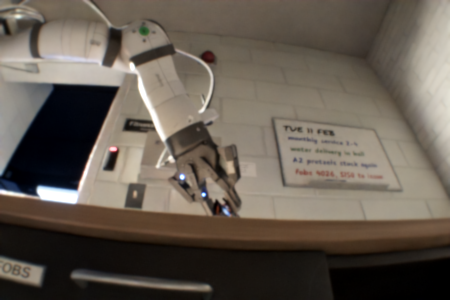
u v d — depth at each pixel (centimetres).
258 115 145.2
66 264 26.7
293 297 27.5
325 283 28.8
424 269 37.5
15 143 206.5
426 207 116.7
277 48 201.2
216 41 196.7
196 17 193.3
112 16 190.0
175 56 175.8
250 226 30.2
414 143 148.8
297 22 194.9
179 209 103.4
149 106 45.7
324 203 112.6
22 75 171.9
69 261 27.0
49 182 387.0
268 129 139.0
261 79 169.0
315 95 165.3
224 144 128.5
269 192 113.4
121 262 27.9
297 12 189.0
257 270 29.3
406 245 33.1
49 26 40.0
